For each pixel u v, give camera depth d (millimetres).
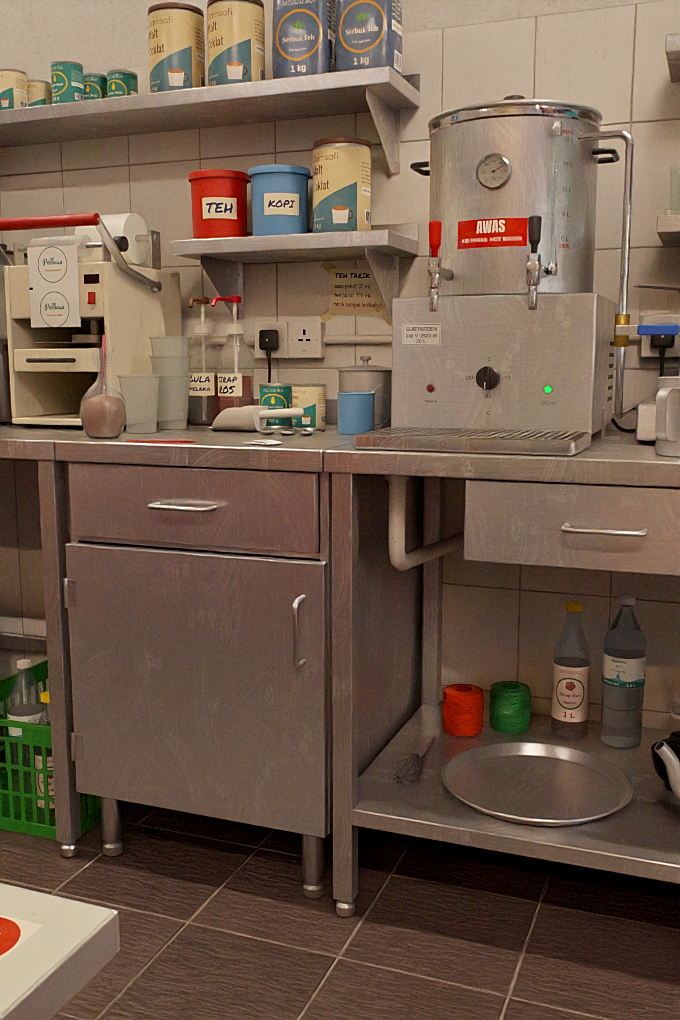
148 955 1728
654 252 2064
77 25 2473
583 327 1739
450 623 2350
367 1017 1564
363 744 2008
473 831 1720
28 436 2002
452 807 1808
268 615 1805
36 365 2175
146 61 2419
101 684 1966
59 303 2139
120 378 2159
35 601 2791
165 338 2324
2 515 2788
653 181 2044
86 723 1994
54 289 2138
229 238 2170
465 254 1814
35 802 2147
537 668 2288
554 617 2256
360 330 2322
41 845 2120
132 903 1894
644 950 1740
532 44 2090
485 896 1916
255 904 1889
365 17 2078
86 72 2483
